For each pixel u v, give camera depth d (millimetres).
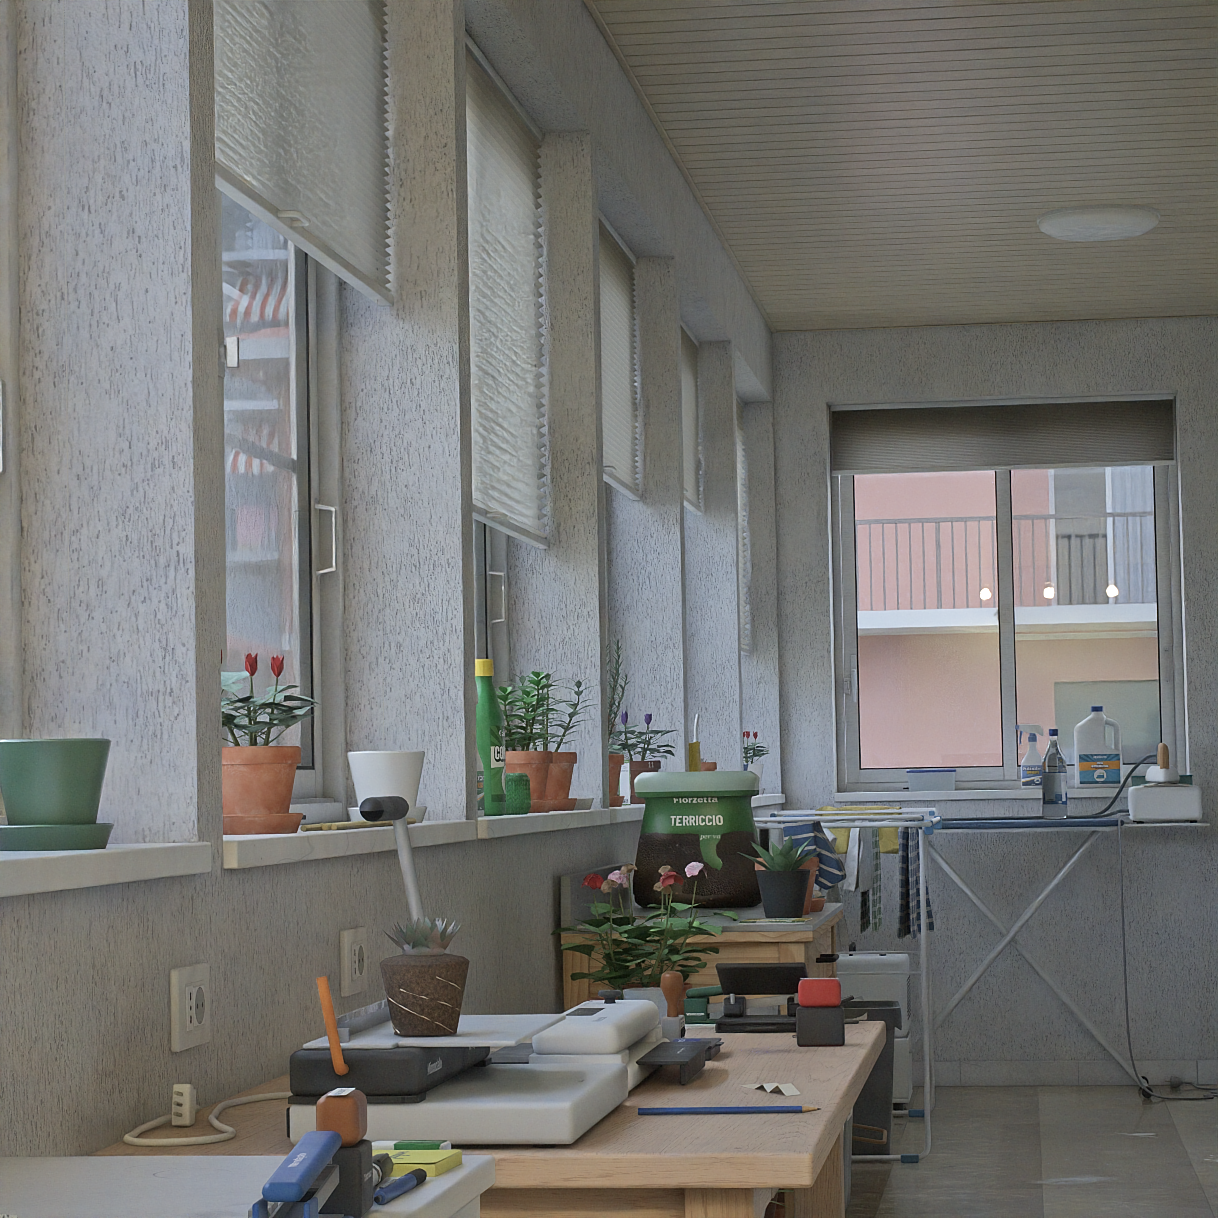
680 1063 3124
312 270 4611
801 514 10664
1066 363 10571
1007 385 10594
